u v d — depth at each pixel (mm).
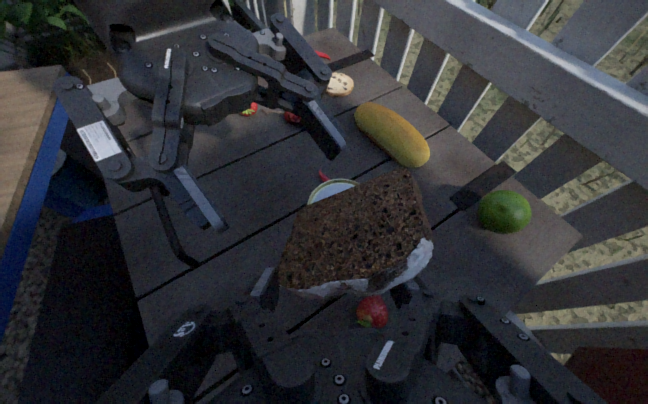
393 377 66
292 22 727
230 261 319
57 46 977
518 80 385
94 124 121
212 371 262
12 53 827
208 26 156
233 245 335
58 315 668
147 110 445
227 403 69
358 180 390
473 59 427
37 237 1018
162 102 129
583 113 339
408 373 67
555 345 621
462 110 536
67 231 783
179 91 133
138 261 314
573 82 333
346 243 158
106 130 122
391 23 585
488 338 93
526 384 73
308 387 66
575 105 342
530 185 488
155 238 330
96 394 590
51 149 477
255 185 377
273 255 326
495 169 409
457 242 345
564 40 352
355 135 437
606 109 318
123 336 650
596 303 487
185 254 287
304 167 398
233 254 324
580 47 342
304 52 171
